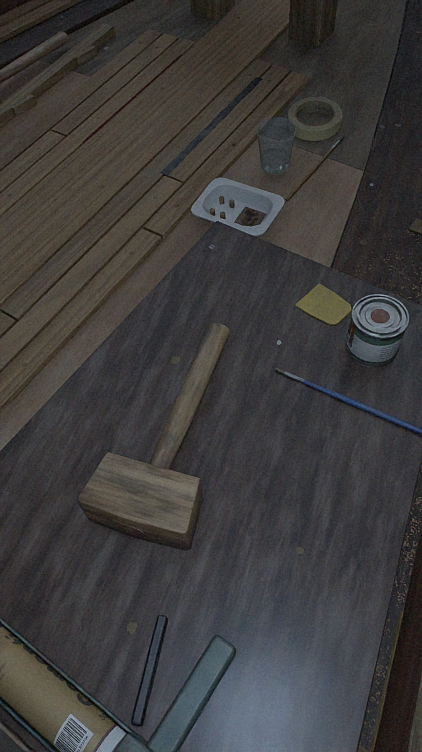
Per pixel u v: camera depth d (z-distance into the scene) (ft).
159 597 2.146
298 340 2.765
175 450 2.368
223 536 2.258
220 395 2.621
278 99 3.963
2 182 3.767
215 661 1.901
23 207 3.616
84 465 2.470
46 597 2.174
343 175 3.584
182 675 1.996
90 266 3.297
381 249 3.203
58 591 2.183
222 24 4.527
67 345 3.059
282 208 3.475
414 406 2.523
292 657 2.005
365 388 2.591
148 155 3.777
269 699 1.939
